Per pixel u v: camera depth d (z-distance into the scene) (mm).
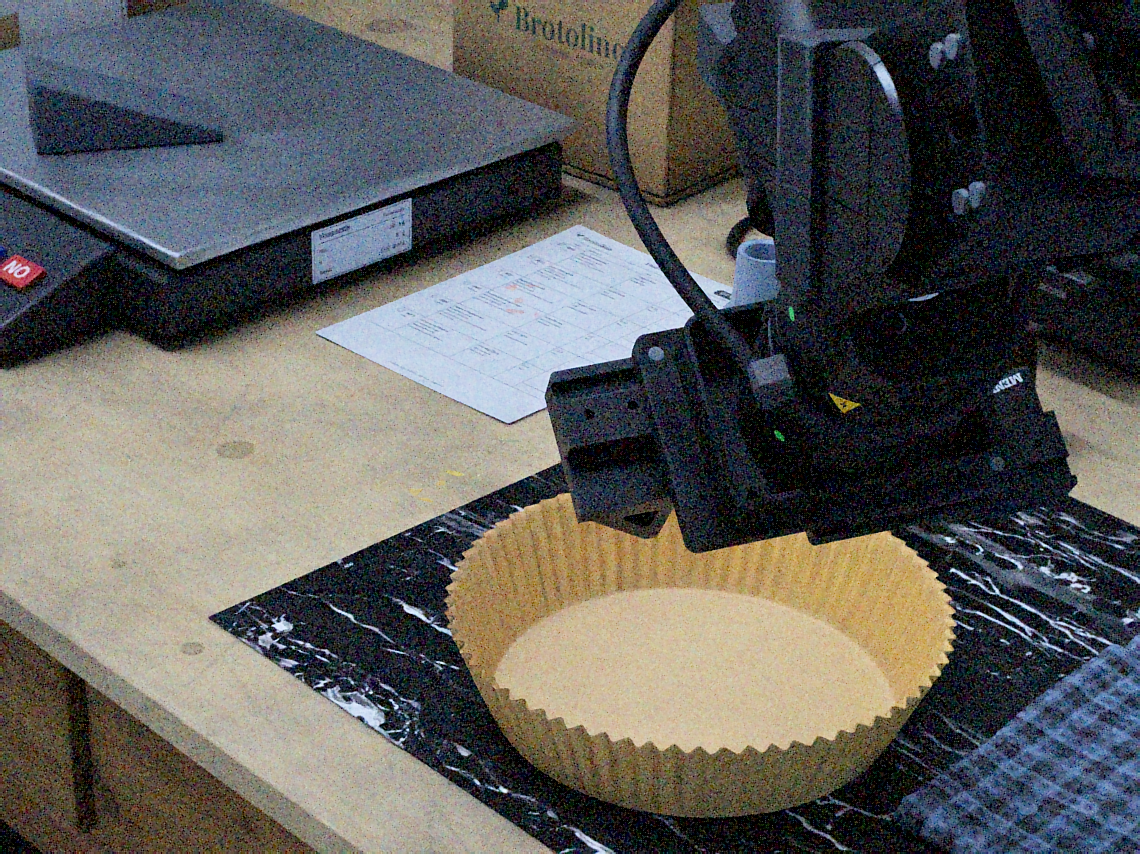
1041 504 780
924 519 763
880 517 758
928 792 905
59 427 1171
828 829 907
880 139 571
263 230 1250
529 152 1387
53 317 1230
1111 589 1062
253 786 936
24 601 1034
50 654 1027
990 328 651
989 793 913
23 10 1553
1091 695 971
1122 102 517
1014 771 927
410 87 1433
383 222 1317
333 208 1280
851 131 586
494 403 1203
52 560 1064
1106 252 617
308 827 915
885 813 917
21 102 1394
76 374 1220
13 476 1128
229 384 1215
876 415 681
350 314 1289
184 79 1434
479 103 1412
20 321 1216
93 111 1321
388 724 959
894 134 563
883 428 688
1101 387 1237
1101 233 576
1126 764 933
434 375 1228
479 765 937
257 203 1274
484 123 1384
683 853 893
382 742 951
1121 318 1229
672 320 1292
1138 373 1234
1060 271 640
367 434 1172
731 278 1342
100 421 1177
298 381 1220
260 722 961
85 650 1005
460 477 1138
